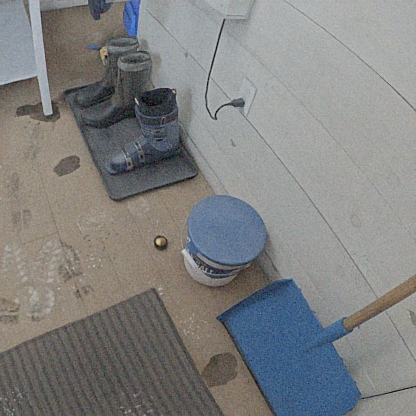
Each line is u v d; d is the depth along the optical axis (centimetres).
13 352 90.6
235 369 102.8
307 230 95.2
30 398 85.3
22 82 152.2
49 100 133.9
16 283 102.2
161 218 125.7
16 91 148.0
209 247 96.9
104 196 125.8
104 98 149.6
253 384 101.3
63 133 138.4
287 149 91.4
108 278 109.9
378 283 76.8
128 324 102.7
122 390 92.4
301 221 96.3
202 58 111.6
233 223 102.8
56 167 128.1
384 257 72.9
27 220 114.2
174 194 132.5
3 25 141.4
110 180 129.4
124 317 103.6
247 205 107.2
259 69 88.7
